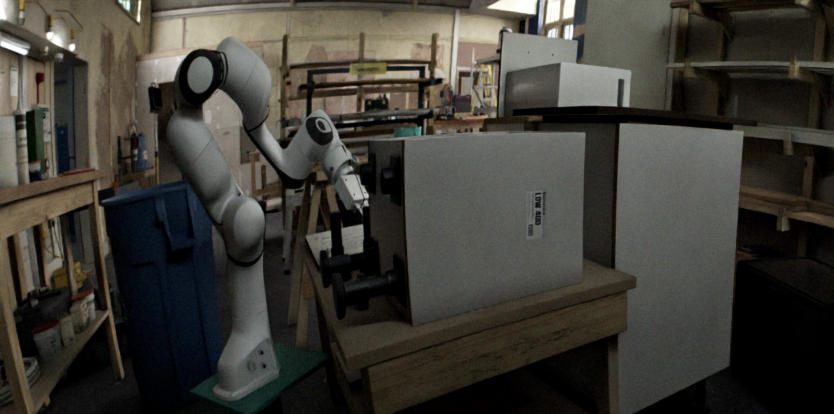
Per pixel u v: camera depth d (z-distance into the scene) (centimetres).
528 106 170.3
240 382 71.8
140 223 79.4
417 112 393.7
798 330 186.1
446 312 87.6
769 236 336.5
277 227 397.8
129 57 254.6
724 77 329.6
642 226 142.7
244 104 66.6
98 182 197.3
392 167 76.1
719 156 165.7
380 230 89.8
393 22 821.6
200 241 111.6
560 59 198.7
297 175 88.3
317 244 119.4
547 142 101.6
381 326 79.0
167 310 95.4
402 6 824.4
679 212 154.9
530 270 104.6
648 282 149.3
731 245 181.1
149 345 89.1
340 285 68.9
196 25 415.0
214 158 60.2
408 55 878.3
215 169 60.8
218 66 54.6
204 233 114.2
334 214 92.9
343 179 99.4
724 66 295.2
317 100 708.8
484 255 93.5
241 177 524.7
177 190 94.3
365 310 84.3
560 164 105.9
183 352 104.9
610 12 333.1
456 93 1013.8
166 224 89.6
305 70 666.0
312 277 97.7
